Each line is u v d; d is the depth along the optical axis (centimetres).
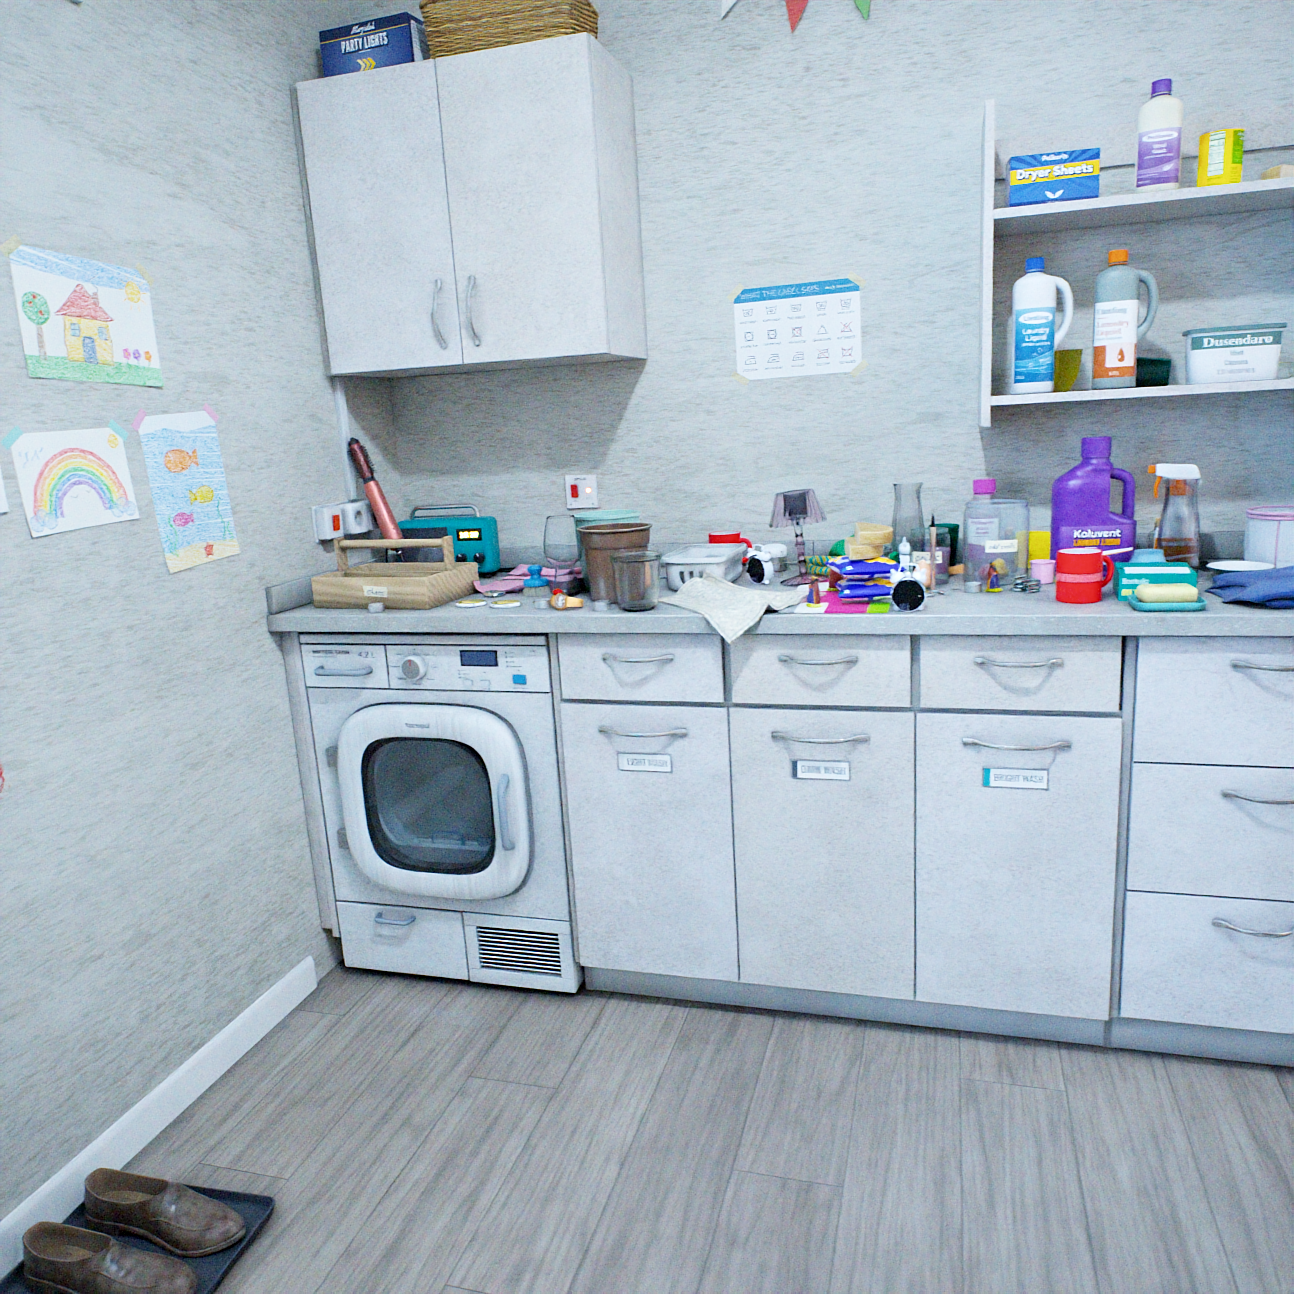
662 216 245.8
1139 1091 191.0
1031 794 190.1
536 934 231.0
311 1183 179.8
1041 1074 197.4
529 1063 210.0
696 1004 227.6
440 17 222.2
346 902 243.4
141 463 191.5
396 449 279.5
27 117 167.4
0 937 163.8
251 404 221.5
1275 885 181.6
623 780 213.3
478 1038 219.6
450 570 229.5
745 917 212.6
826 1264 156.5
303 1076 210.1
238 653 218.1
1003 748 186.2
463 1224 168.6
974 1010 210.4
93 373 180.6
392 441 277.5
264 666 226.4
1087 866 190.2
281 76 230.6
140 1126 190.9
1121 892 191.4
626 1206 170.4
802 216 237.0
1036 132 219.9
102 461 182.5
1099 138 215.6
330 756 232.5
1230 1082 192.0
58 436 173.5
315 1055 217.0
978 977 201.2
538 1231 166.2
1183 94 210.9
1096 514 209.7
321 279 239.5
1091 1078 195.4
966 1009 210.8
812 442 248.0
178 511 200.6
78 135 177.2
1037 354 207.4
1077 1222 161.7
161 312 196.1
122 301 186.7
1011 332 230.2
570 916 227.9
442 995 237.2
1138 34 210.7
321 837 241.2
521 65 215.5
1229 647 174.9
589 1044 215.2
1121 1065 198.6
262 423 225.1
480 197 224.4
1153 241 218.4
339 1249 164.9
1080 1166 173.3
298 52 236.5
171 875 199.7
